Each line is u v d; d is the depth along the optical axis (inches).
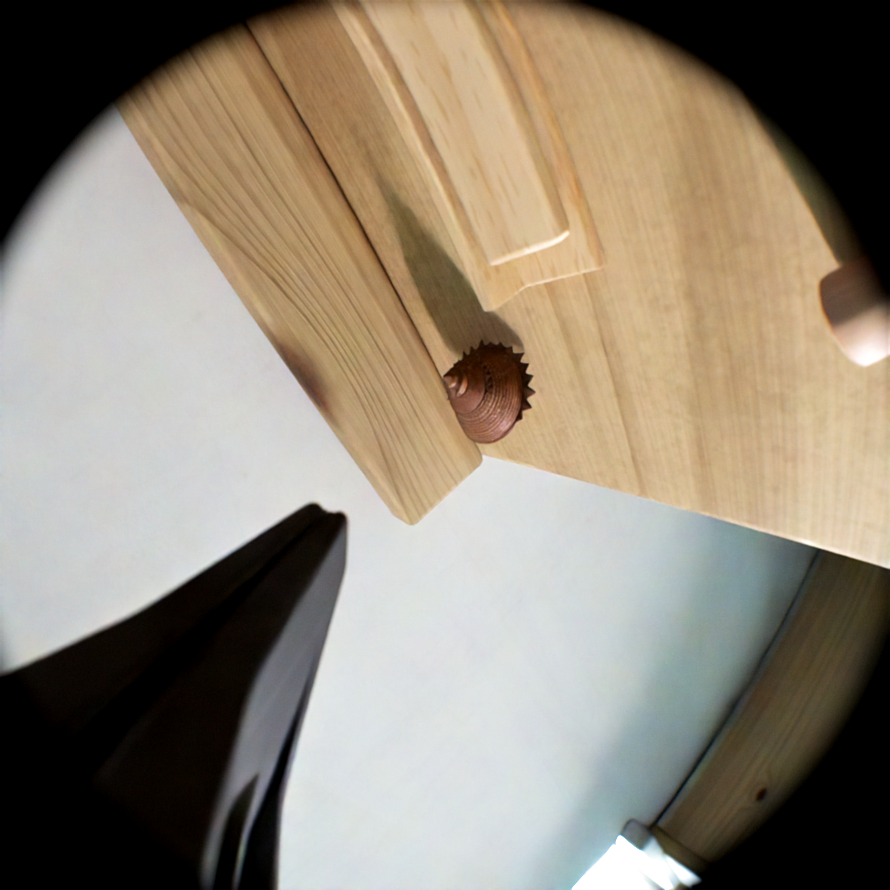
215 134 4.63
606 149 2.92
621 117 2.68
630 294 3.64
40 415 4.90
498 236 3.47
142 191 5.00
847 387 2.69
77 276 4.82
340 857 9.18
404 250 5.64
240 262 5.15
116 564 5.73
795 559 25.71
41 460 5.00
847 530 3.35
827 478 3.24
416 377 6.84
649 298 3.52
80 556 5.45
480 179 3.21
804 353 2.81
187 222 5.39
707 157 2.46
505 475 9.53
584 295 4.02
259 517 6.77
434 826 10.80
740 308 2.98
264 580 1.97
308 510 2.42
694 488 4.56
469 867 12.29
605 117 2.76
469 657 10.07
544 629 11.47
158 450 5.79
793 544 24.57
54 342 4.83
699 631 18.02
